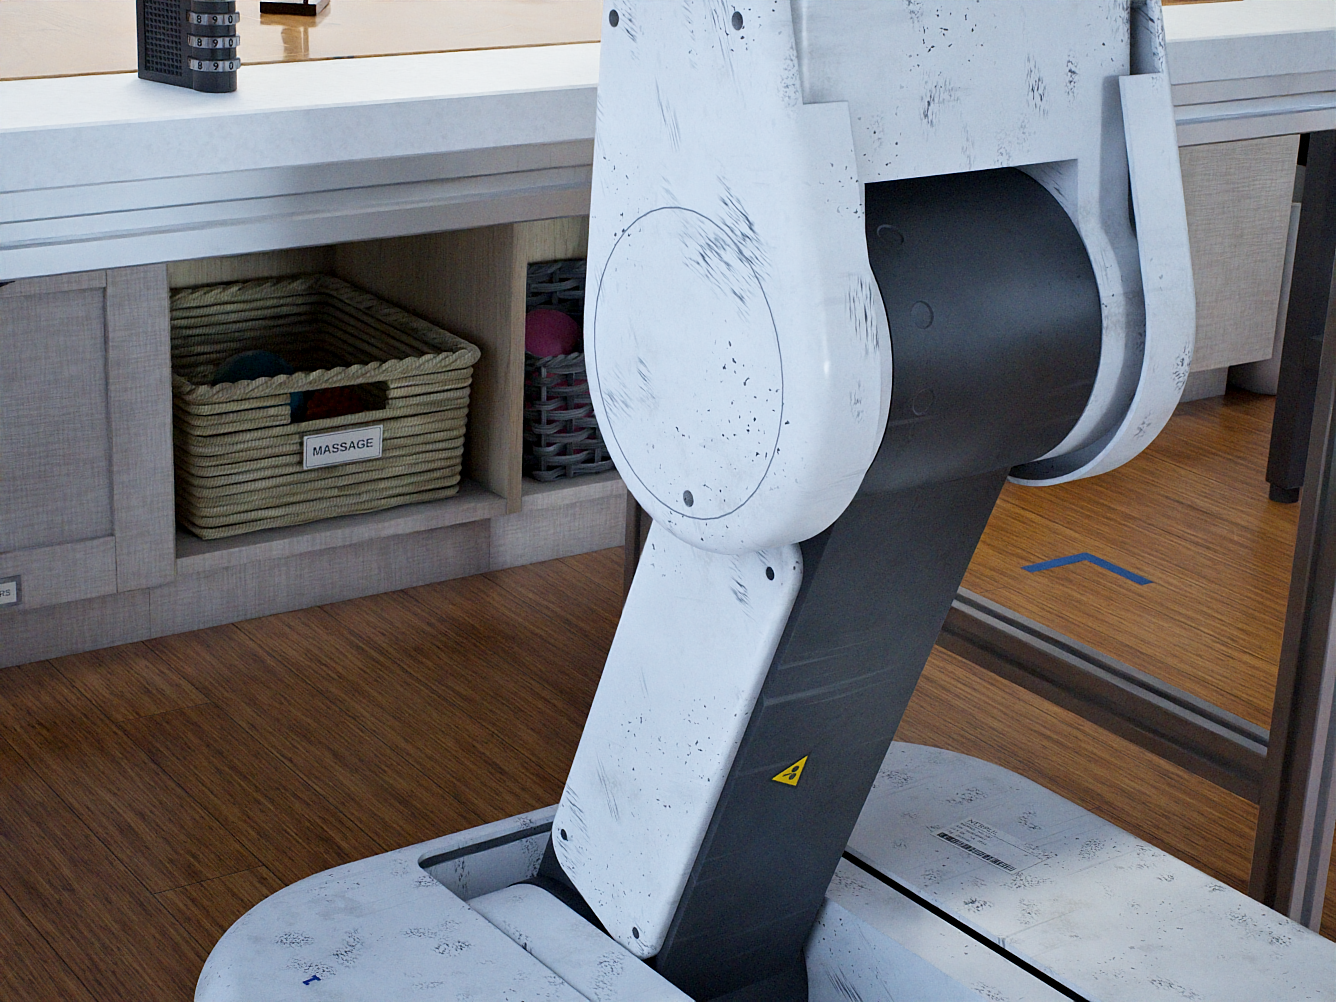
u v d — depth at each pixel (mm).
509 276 2515
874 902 1215
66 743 2211
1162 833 2135
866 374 909
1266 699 2428
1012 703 2391
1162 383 1015
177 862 2005
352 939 1154
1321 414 1679
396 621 2523
